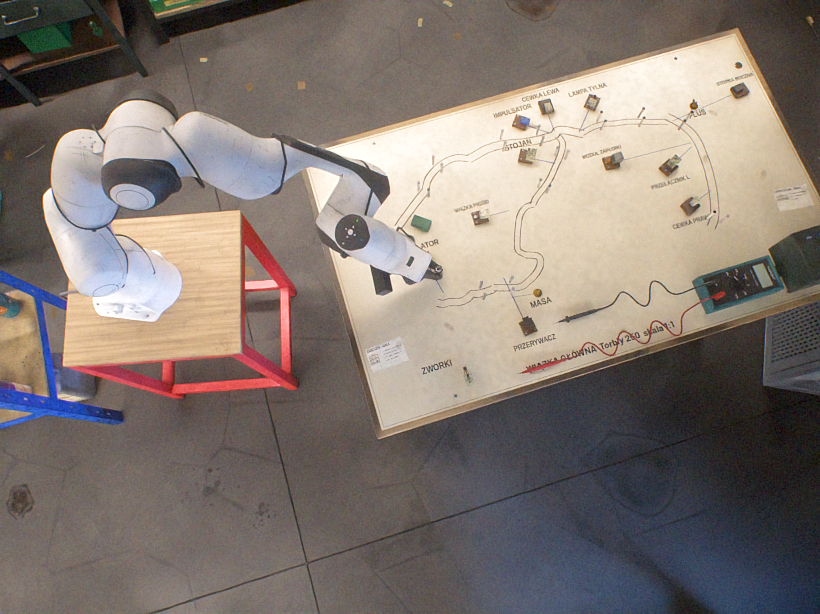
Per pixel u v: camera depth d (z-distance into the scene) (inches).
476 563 82.38
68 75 102.26
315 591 81.77
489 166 62.44
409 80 101.12
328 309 91.51
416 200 61.61
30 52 94.28
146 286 57.40
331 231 47.34
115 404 88.37
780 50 101.64
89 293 48.08
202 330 61.27
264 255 74.16
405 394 56.75
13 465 86.40
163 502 84.88
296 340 90.39
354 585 81.89
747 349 89.15
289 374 82.69
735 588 81.15
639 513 83.69
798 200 61.04
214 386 83.48
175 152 39.76
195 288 62.38
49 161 98.29
